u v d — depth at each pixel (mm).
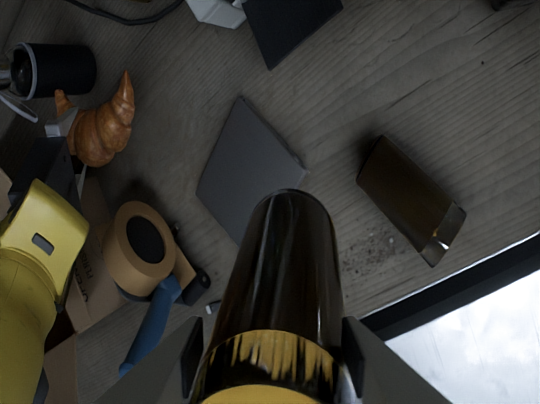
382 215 529
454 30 427
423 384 103
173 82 614
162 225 653
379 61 476
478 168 458
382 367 112
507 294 477
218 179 605
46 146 408
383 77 479
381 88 484
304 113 537
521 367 491
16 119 824
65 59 604
